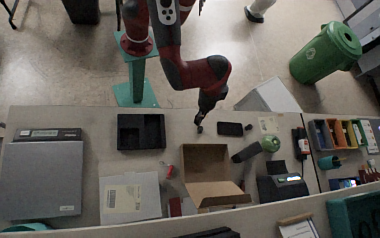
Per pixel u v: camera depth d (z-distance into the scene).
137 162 0.806
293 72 2.576
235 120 1.016
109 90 1.795
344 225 0.411
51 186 0.651
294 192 0.900
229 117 1.011
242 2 2.837
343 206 0.412
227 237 0.296
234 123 0.997
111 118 0.833
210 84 0.566
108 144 0.795
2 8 1.729
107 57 1.898
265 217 0.407
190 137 0.912
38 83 1.622
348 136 1.217
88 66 1.809
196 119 0.742
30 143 0.672
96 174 0.745
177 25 0.492
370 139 1.313
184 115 0.939
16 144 0.656
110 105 1.753
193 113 0.957
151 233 0.335
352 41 2.016
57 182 0.661
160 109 0.913
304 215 0.414
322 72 2.288
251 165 0.958
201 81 0.542
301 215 0.418
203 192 0.710
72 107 0.798
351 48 1.971
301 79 2.545
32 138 0.690
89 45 1.882
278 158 1.019
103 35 1.965
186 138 0.904
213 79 0.548
